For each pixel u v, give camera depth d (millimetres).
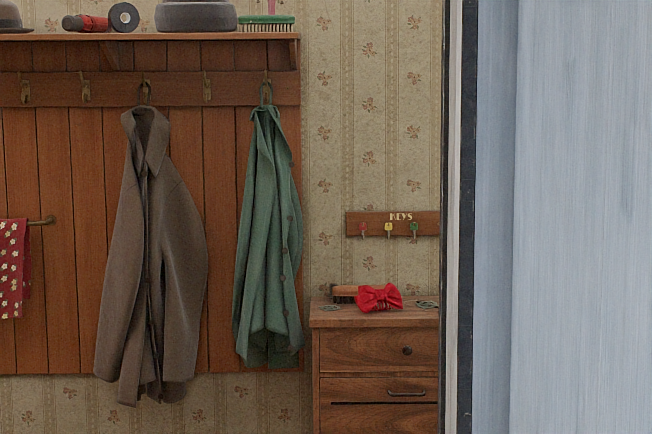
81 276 3225
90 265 3220
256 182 3051
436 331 2989
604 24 974
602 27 981
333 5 3106
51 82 3111
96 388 3296
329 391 3017
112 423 3315
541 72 1260
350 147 3174
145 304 3066
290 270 3084
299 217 3170
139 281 3041
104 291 3135
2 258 3142
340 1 3104
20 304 3160
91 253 3214
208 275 3225
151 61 3120
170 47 3113
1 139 3157
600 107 990
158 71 3124
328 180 3190
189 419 3313
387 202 3202
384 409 3026
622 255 919
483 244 1461
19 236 3134
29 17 3110
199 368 3273
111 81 3111
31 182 3178
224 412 3309
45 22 3113
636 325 879
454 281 1471
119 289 3066
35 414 3309
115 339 3098
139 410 3308
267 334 3164
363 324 2973
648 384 848
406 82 3143
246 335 3063
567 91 1125
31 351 3264
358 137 3169
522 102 1384
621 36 918
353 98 3150
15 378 3290
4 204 3189
